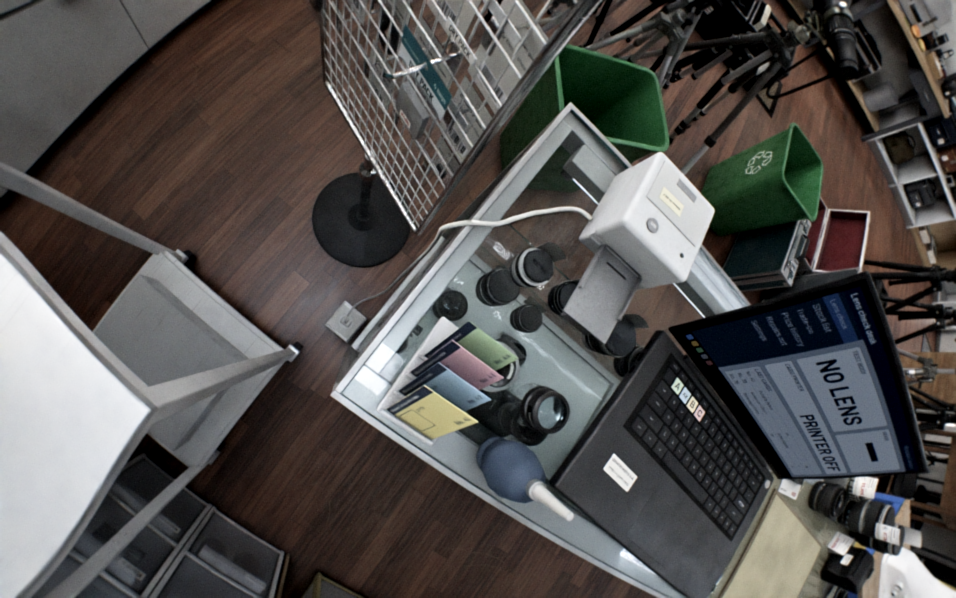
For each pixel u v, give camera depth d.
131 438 0.247
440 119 0.381
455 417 0.315
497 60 0.386
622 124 1.278
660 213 0.387
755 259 1.665
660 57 1.527
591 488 0.408
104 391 0.242
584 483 0.406
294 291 1.166
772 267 1.537
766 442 0.484
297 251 1.179
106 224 0.602
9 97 0.665
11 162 0.757
